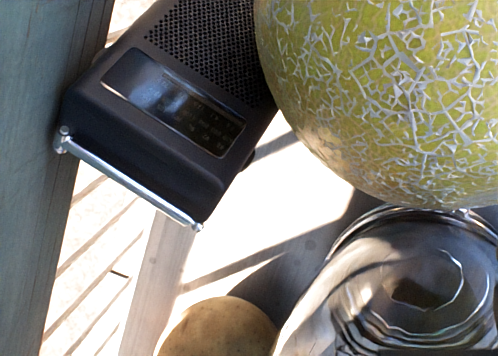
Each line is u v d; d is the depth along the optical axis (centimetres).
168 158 25.8
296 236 38.6
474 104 20.5
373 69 21.1
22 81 23.6
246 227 39.1
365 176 24.2
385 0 20.4
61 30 25.0
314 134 24.4
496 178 22.6
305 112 23.9
